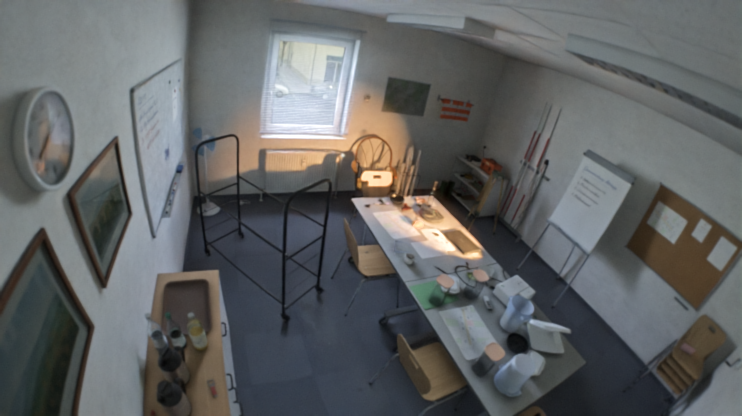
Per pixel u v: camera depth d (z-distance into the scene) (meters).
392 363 2.398
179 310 1.577
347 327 2.651
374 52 3.684
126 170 1.284
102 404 0.689
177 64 2.265
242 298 2.664
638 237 2.710
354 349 2.460
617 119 2.876
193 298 1.683
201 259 2.947
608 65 1.089
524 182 4.369
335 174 4.326
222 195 3.958
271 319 2.546
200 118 3.304
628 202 2.841
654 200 2.514
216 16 2.740
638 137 2.650
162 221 2.036
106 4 0.784
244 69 3.211
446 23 1.961
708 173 1.911
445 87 4.348
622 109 2.792
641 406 2.027
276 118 3.639
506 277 2.483
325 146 4.182
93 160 0.899
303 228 3.791
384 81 3.964
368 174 3.620
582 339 2.858
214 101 3.269
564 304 3.361
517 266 3.920
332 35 3.373
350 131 4.199
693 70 0.649
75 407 0.513
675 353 1.835
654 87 0.984
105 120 0.987
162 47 1.747
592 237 2.903
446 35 3.873
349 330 2.626
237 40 2.990
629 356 2.639
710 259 1.886
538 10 0.967
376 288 3.150
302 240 3.588
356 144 4.346
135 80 1.308
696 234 2.047
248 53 3.125
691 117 1.505
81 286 0.750
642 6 0.468
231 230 3.461
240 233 3.337
